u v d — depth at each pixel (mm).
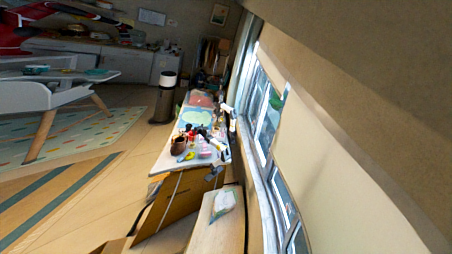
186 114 2059
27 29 2246
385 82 304
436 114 216
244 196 1707
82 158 1976
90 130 2234
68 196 1735
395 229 473
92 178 1836
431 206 403
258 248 1166
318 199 781
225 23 4113
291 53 1315
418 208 426
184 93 3509
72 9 2358
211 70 4299
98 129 2253
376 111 637
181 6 3398
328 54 455
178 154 1508
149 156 2055
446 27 226
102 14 2946
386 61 311
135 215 1645
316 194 803
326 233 687
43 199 1726
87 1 2860
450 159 390
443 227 384
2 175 1869
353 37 393
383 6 338
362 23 379
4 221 1644
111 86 2963
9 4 2724
